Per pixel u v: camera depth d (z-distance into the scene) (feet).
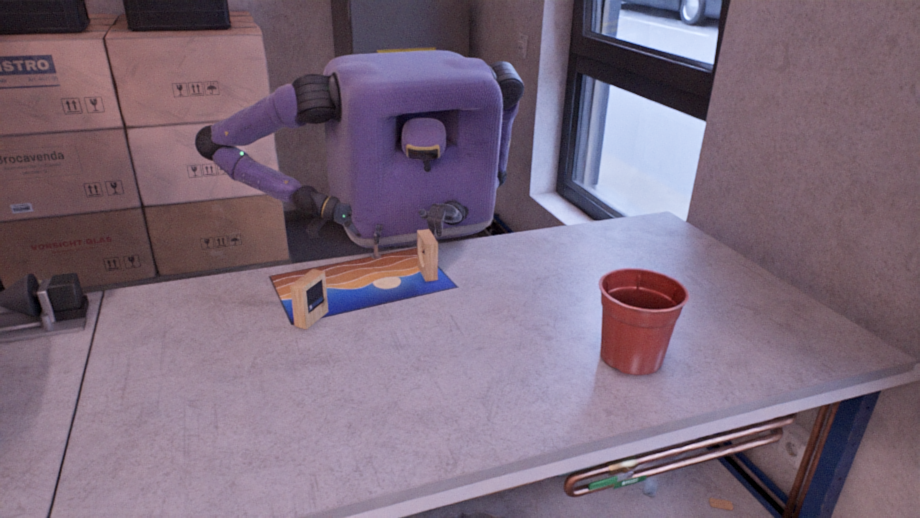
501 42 10.252
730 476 5.747
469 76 5.283
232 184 9.584
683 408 3.812
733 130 5.861
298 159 12.524
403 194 5.453
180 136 9.054
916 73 4.288
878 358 4.289
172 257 9.781
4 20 8.183
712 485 5.651
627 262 5.460
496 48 10.464
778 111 5.364
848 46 4.707
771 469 6.033
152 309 4.705
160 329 4.477
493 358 4.224
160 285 5.015
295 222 12.878
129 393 3.871
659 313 3.803
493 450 3.485
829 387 4.085
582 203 9.456
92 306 4.733
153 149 9.014
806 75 5.067
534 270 5.312
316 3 11.409
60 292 4.426
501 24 10.158
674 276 5.252
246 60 8.909
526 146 9.933
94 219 9.164
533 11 9.106
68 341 4.340
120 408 3.753
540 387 3.965
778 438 4.376
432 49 10.669
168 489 3.225
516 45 9.763
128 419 3.671
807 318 4.713
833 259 5.073
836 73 4.825
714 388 3.982
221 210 9.705
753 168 5.702
